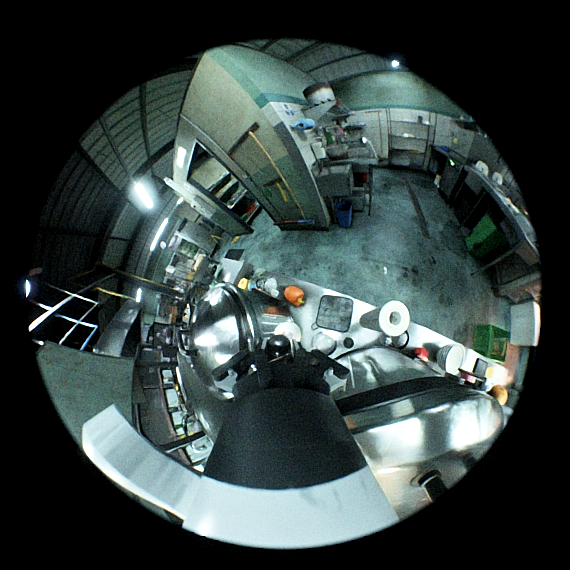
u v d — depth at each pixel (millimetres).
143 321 1894
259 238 2280
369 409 54
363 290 999
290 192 904
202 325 225
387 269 883
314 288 481
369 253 1036
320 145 404
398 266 808
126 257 1052
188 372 328
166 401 770
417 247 664
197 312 267
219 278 919
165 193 1499
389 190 914
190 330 256
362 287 1012
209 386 176
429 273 550
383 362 140
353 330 349
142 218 1086
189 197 1263
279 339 145
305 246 1554
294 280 546
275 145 395
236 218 2033
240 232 2732
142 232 1484
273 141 354
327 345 358
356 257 1119
